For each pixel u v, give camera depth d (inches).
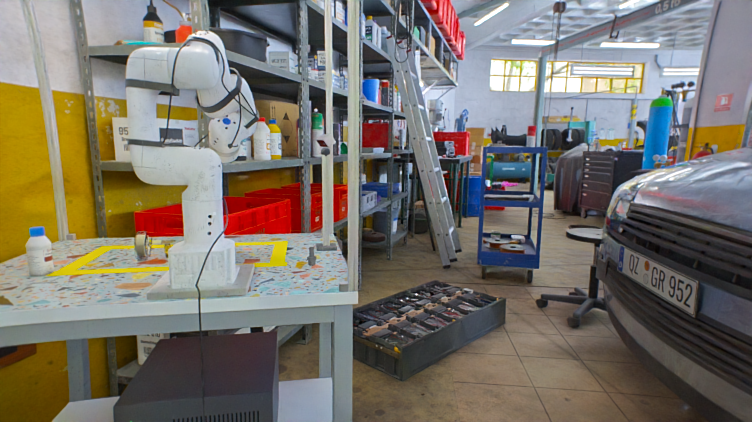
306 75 90.33
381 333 88.35
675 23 410.85
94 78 69.35
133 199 77.32
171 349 53.09
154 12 71.92
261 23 109.14
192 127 76.38
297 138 100.44
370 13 154.21
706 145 172.81
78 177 67.58
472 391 79.62
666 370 64.95
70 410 58.03
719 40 174.42
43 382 65.15
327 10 58.57
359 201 128.84
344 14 118.73
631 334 75.11
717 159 82.22
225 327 37.75
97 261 48.01
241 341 55.16
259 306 37.55
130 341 78.60
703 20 406.01
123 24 73.91
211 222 38.65
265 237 60.45
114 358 72.89
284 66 101.04
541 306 119.48
